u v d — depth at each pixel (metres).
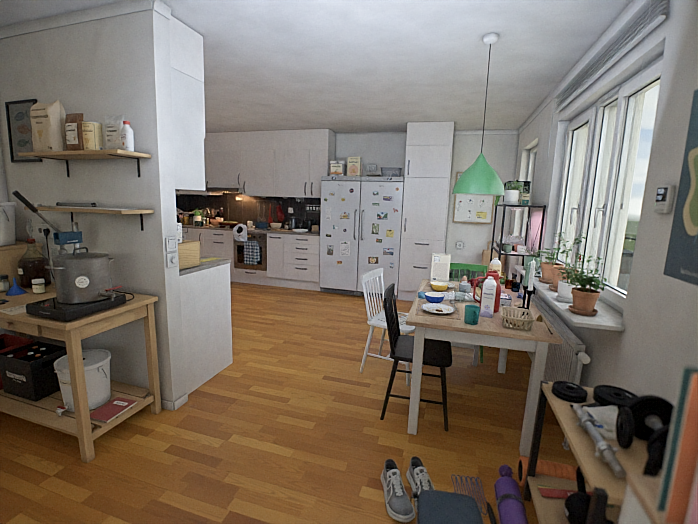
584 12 1.852
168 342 2.196
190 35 2.202
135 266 2.177
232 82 3.241
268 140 5.516
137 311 2.030
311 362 3.033
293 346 3.354
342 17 2.027
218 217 6.294
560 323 2.330
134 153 1.903
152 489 1.639
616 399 1.353
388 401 2.470
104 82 2.031
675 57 1.366
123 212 1.868
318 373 2.843
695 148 1.219
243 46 2.457
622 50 1.750
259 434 2.072
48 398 2.064
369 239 4.983
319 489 1.684
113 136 1.944
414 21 2.044
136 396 2.144
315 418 2.248
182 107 2.195
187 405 2.332
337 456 1.913
